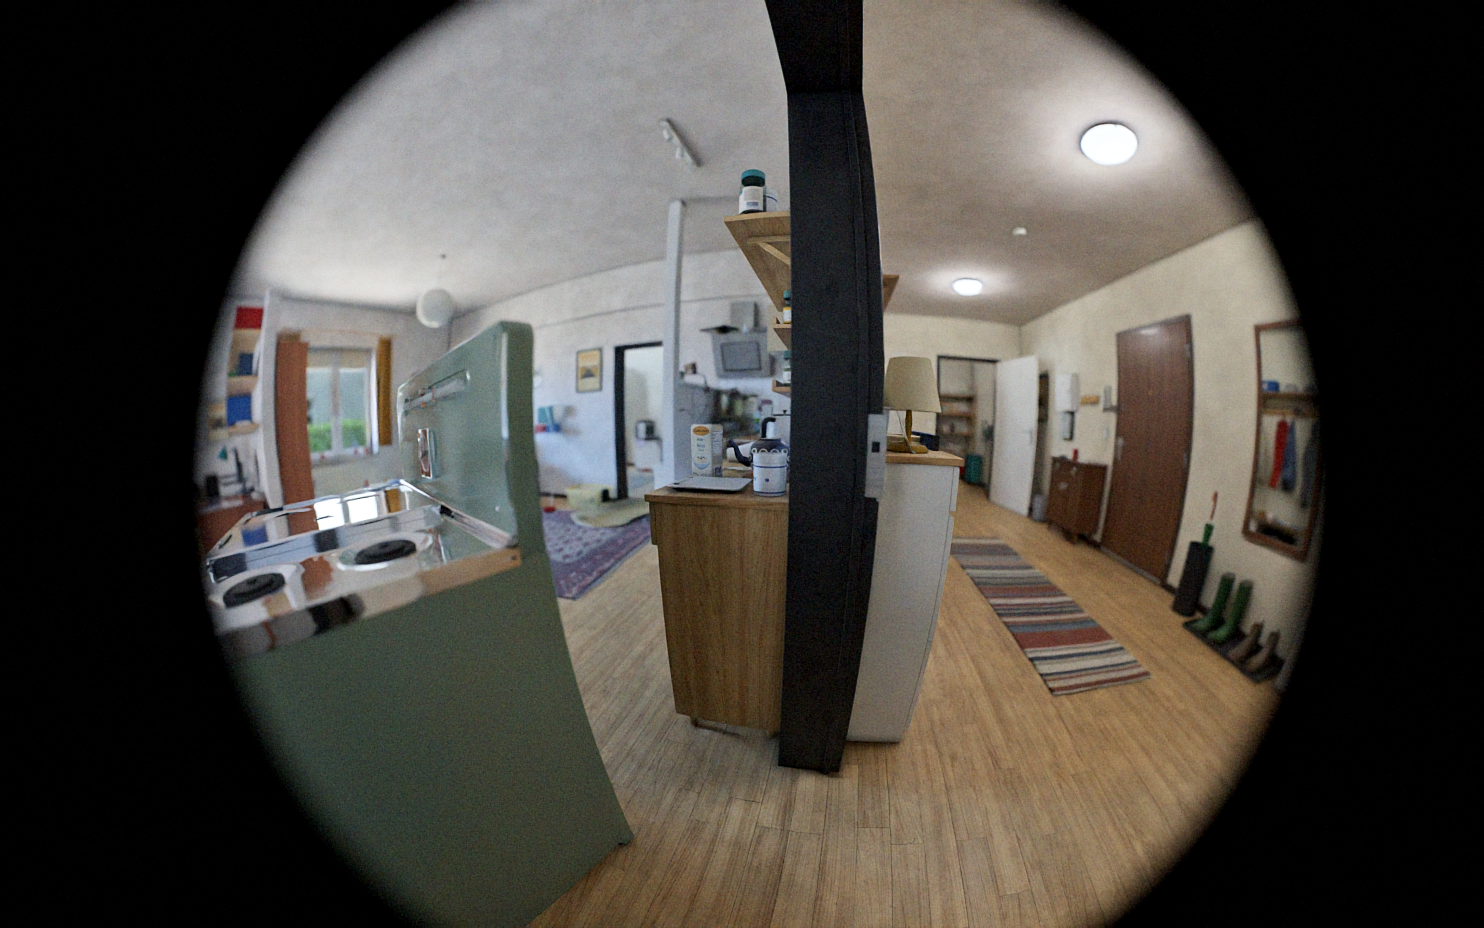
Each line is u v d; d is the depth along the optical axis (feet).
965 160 4.435
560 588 7.160
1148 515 6.454
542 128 4.702
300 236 3.762
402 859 0.644
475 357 1.596
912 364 3.059
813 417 2.607
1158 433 6.080
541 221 8.618
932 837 2.171
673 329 9.387
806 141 2.199
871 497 2.619
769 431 5.603
